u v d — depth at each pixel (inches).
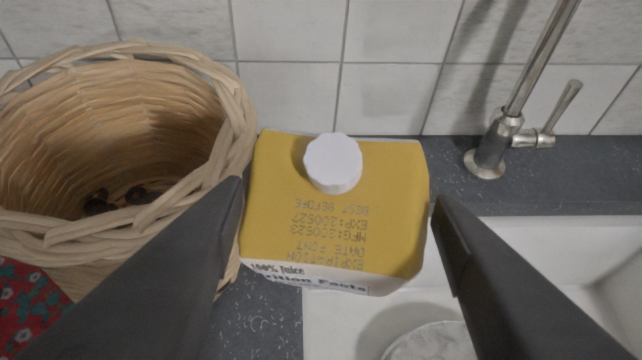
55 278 14.96
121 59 17.96
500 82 23.54
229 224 5.73
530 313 4.47
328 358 26.74
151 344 3.68
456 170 24.90
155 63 17.79
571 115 25.72
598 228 24.70
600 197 24.10
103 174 21.36
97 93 18.42
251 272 20.41
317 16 20.10
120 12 19.58
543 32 18.55
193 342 4.34
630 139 27.08
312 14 20.01
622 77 23.67
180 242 5.01
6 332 18.21
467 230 5.84
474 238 5.68
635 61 22.88
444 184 24.22
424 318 28.58
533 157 25.79
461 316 28.77
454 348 24.39
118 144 20.79
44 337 3.66
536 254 26.80
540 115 25.61
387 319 28.43
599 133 26.96
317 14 20.02
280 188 6.57
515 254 5.43
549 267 28.24
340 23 20.42
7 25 19.87
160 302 4.13
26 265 20.13
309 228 6.41
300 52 21.56
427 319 28.54
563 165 25.49
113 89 18.57
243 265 20.62
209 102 17.94
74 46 17.10
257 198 6.57
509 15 20.51
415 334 24.78
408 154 6.48
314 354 26.85
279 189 6.57
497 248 5.51
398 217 6.24
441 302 29.32
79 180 20.38
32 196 17.71
